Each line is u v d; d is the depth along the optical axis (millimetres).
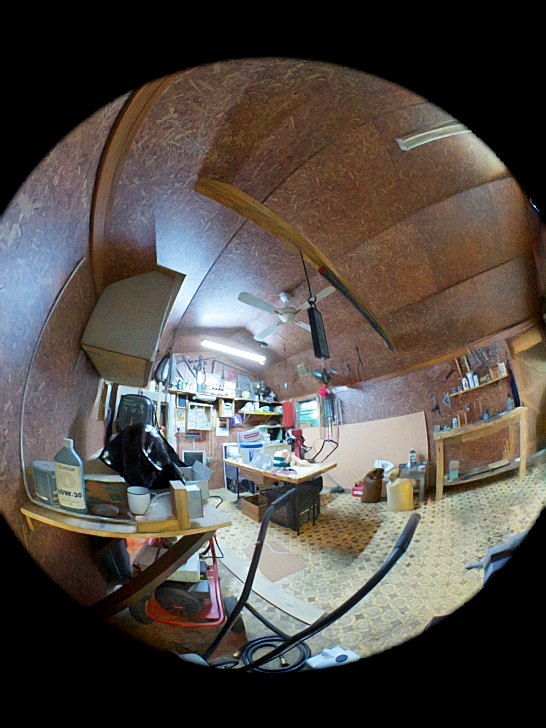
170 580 325
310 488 1755
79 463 266
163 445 743
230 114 183
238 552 1018
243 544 1158
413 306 1821
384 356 2440
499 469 623
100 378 1060
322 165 617
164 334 2144
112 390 1632
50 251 157
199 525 378
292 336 2917
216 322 2489
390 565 132
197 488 443
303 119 263
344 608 92
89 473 494
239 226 1042
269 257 1472
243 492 2733
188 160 343
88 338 577
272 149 446
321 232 1248
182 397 2875
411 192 708
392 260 1456
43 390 276
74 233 225
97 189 183
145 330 807
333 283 1175
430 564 336
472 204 458
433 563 327
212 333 2823
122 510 327
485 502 501
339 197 880
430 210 820
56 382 373
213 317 2319
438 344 1839
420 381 2102
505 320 948
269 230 795
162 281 936
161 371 2514
